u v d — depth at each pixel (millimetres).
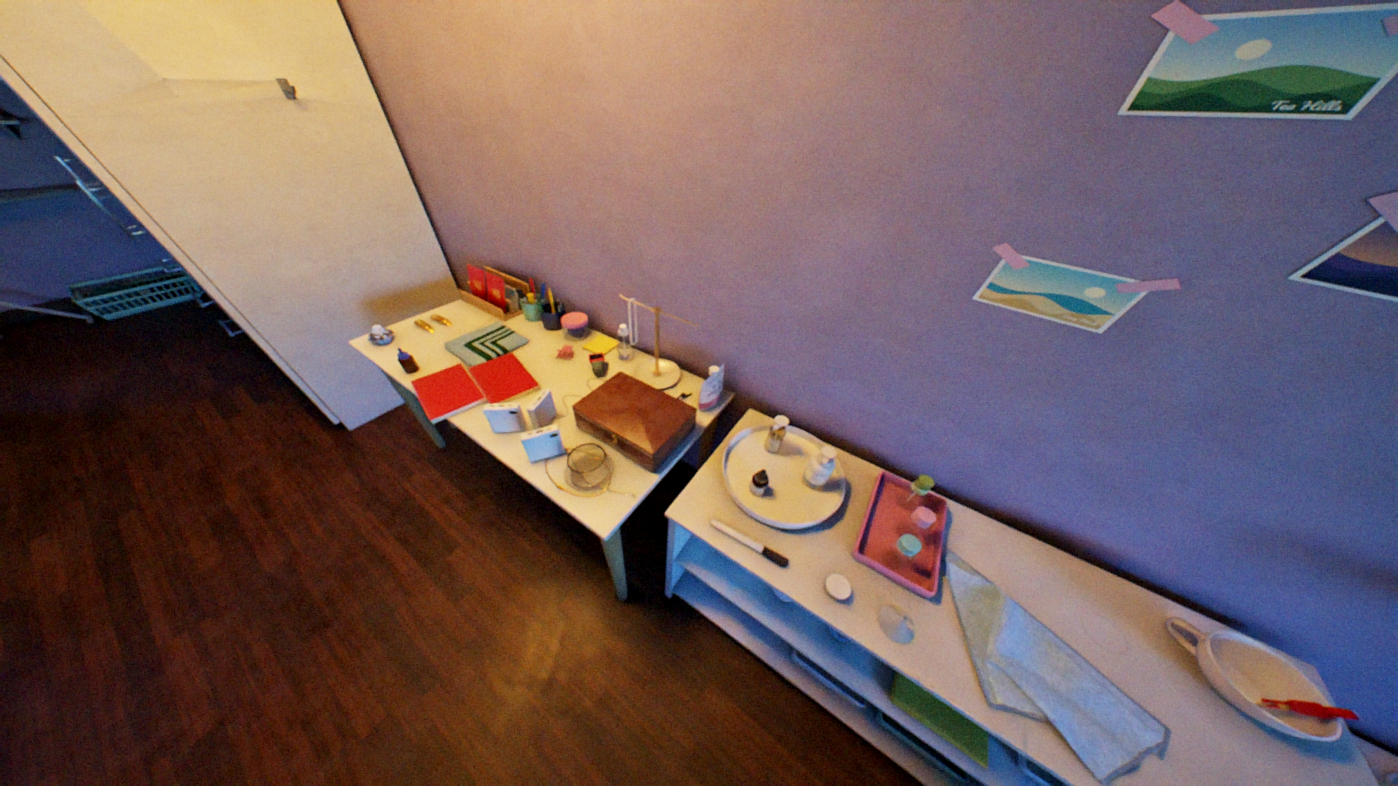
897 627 578
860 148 561
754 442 874
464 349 1097
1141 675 552
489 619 1045
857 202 603
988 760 641
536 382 991
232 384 1773
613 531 694
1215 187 401
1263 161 376
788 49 544
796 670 923
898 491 789
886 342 704
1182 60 371
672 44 629
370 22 1040
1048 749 486
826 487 782
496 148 1031
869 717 858
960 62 456
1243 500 533
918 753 811
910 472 839
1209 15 350
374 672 945
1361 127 339
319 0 1025
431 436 1456
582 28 703
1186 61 370
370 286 1409
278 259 1175
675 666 975
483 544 1211
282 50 1010
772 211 690
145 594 1065
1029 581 654
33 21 745
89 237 2190
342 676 936
